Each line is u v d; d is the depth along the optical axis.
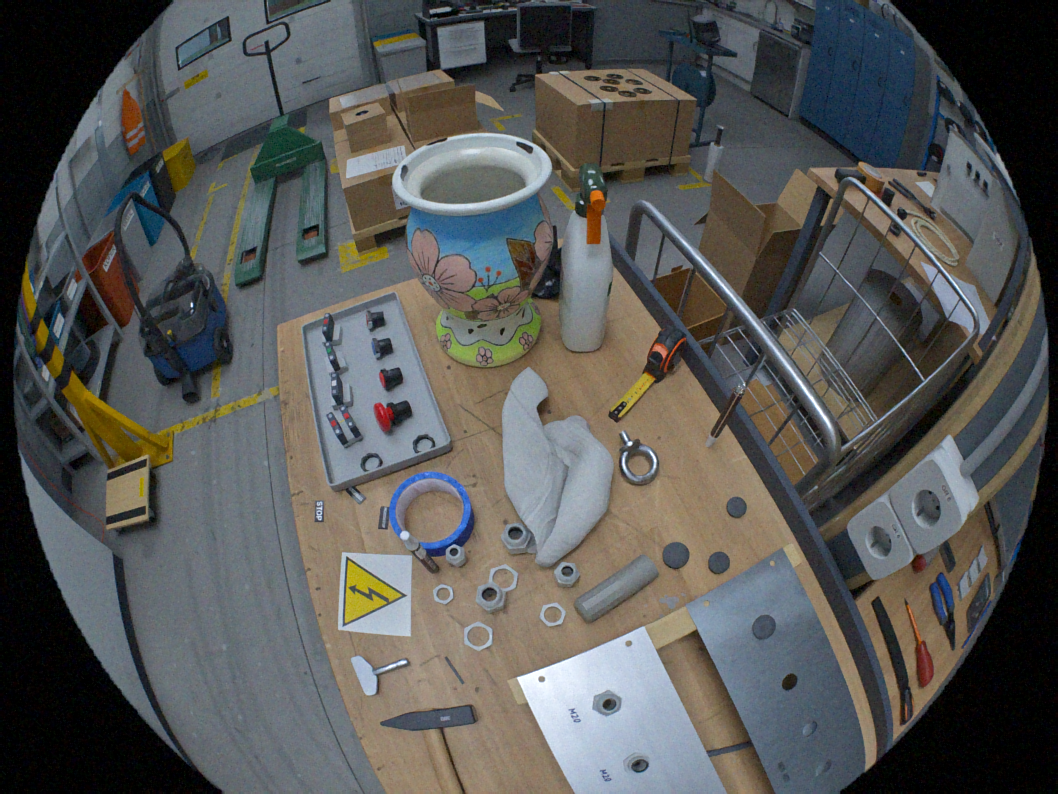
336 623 0.467
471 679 0.436
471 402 0.648
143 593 1.173
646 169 2.699
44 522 0.632
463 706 0.398
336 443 0.606
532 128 3.049
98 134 1.666
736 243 1.556
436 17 3.055
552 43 3.062
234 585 1.273
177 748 0.652
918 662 0.350
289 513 1.452
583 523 0.507
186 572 1.271
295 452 0.601
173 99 2.819
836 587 0.440
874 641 0.408
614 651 0.396
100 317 1.877
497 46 4.051
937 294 0.805
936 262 0.733
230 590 1.260
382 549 0.526
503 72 3.922
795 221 1.642
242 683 1.055
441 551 0.508
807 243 1.271
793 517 0.513
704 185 2.612
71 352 1.656
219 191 2.862
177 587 1.227
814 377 1.462
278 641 1.176
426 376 0.648
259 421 1.670
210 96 3.090
